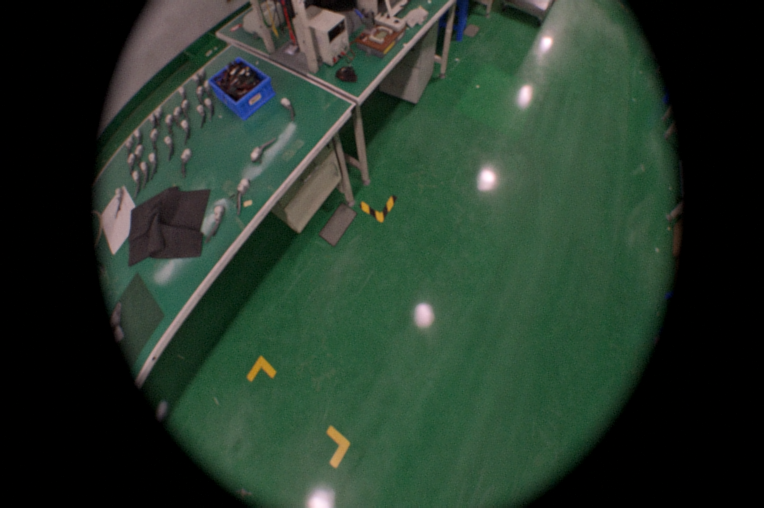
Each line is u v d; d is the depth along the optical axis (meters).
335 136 1.456
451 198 2.046
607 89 2.637
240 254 1.874
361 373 1.520
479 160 2.207
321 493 1.231
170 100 1.487
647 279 1.686
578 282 1.716
